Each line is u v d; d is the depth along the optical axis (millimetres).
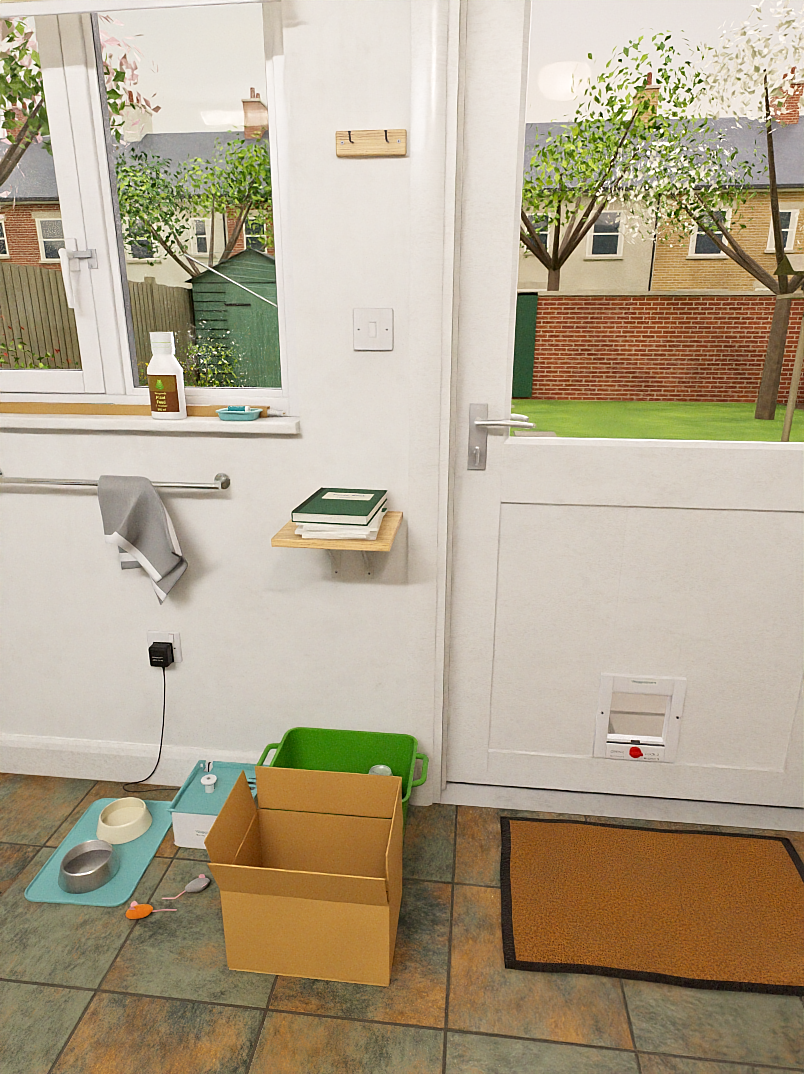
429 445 1460
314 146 1322
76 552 1653
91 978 1280
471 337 1476
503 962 1315
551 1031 1186
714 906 1439
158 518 1531
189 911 1428
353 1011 1220
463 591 1658
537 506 1584
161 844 1612
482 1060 1139
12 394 1627
